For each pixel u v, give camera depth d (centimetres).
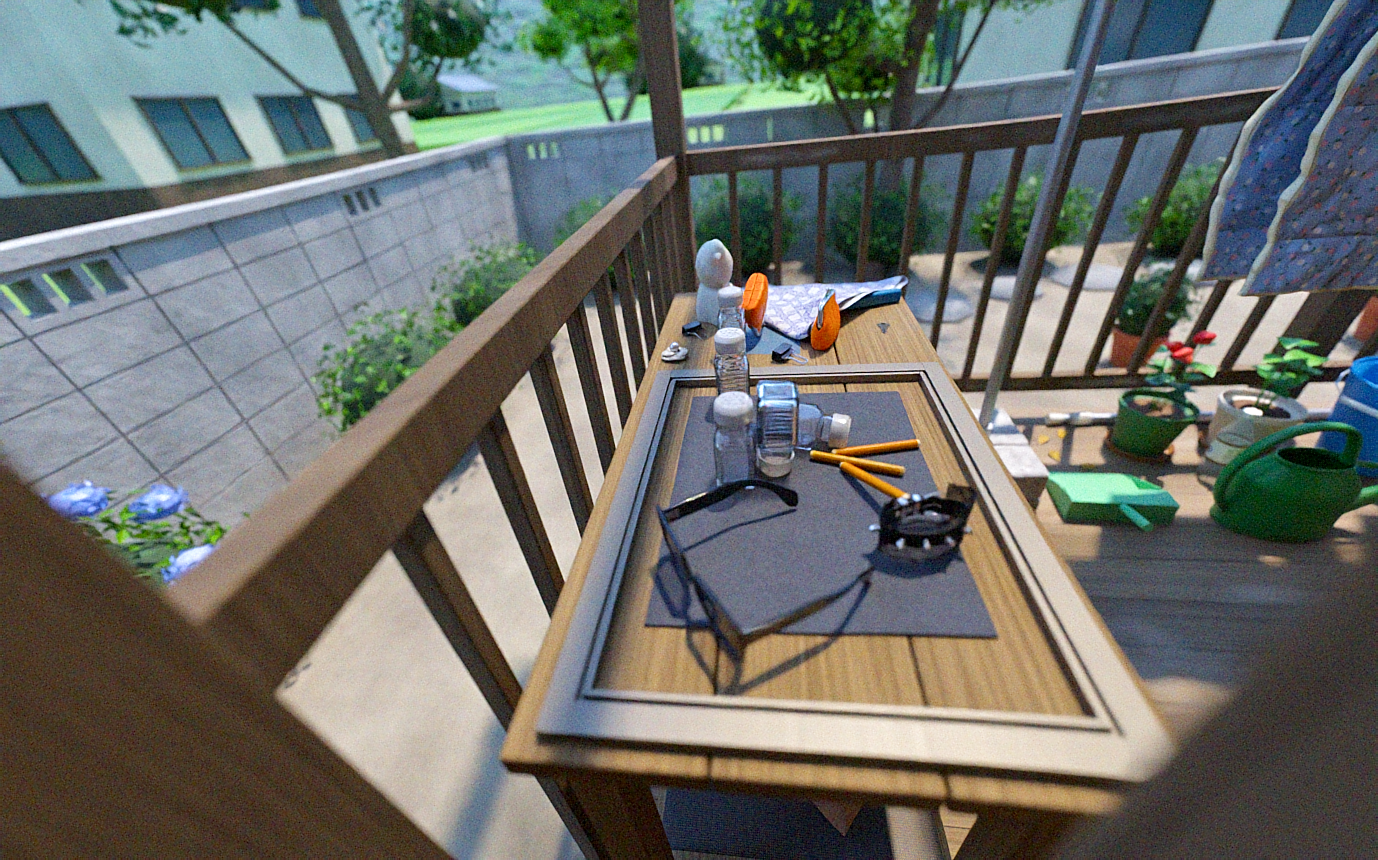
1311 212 89.4
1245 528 127.4
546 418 61.3
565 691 37.0
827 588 43.2
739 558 46.8
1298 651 7.5
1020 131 130.2
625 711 35.4
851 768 32.2
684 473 57.6
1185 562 123.3
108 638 16.9
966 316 347.9
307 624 26.2
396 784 141.4
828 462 56.7
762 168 141.5
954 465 54.8
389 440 32.1
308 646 26.3
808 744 32.5
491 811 133.7
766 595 43.2
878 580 43.3
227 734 20.4
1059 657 36.4
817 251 153.4
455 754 146.3
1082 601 40.2
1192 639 108.0
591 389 74.2
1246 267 103.9
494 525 224.4
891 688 36.1
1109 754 30.6
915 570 43.7
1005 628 38.9
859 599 42.0
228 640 22.5
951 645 38.2
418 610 189.9
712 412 67.4
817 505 51.4
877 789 31.2
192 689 19.2
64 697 16.0
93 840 16.6
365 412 216.6
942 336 331.1
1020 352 304.5
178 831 18.9
